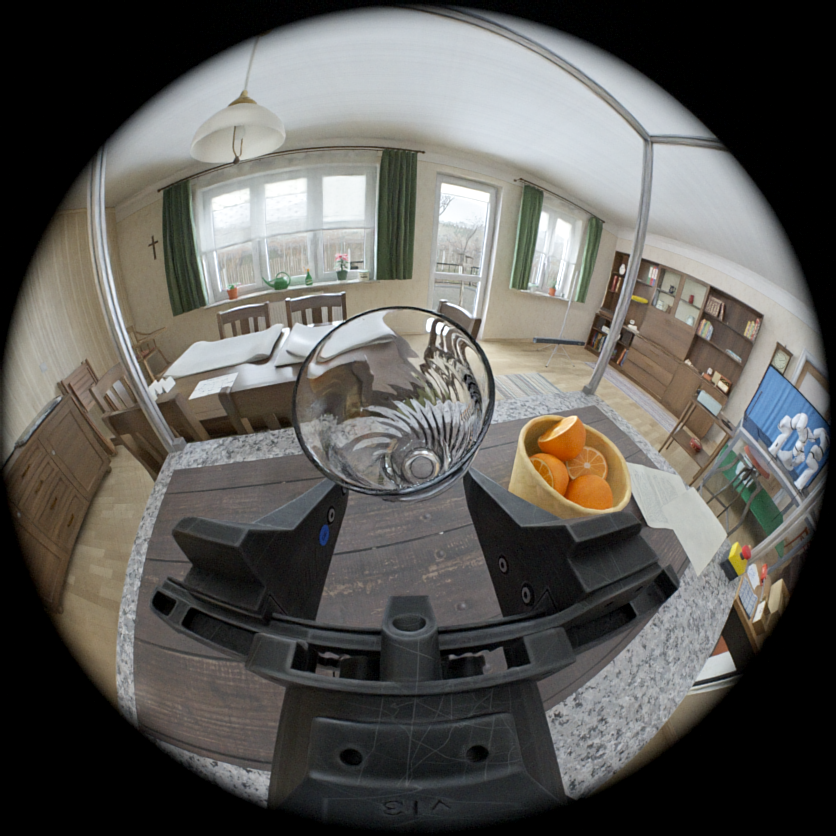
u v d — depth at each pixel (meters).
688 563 0.258
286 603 0.056
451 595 0.296
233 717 0.098
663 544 0.313
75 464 0.640
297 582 0.065
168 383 0.780
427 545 0.360
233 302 2.125
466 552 0.352
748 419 1.094
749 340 0.999
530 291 3.046
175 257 1.395
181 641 0.156
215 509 0.357
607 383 2.810
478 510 0.102
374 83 0.549
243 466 0.448
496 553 0.084
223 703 0.110
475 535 0.376
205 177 1.085
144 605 0.167
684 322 1.933
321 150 1.341
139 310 1.580
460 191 2.118
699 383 1.833
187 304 1.748
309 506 0.081
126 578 0.183
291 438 0.531
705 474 1.442
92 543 0.577
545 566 0.055
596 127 0.558
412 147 1.571
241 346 1.102
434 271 2.727
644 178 0.283
